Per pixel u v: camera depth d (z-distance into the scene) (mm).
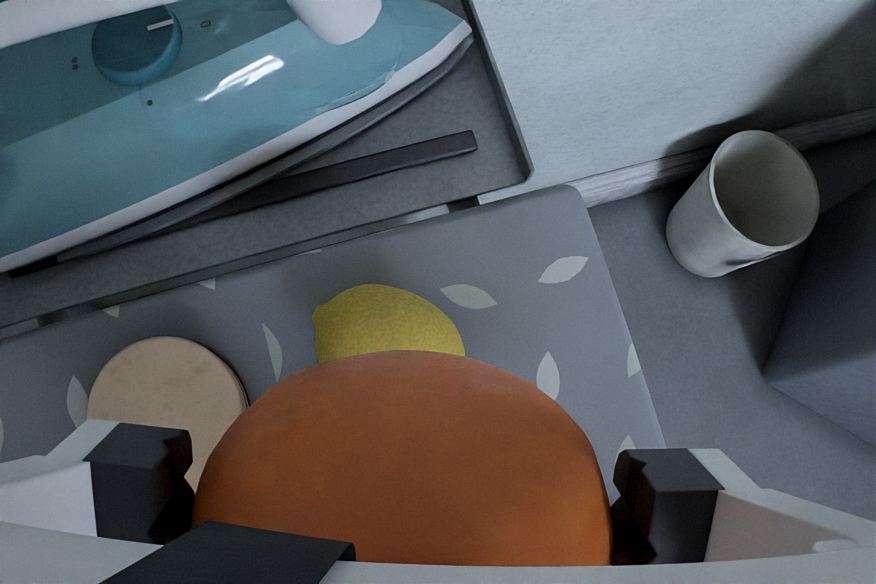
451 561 75
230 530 54
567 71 799
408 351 101
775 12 780
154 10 305
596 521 87
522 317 363
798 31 848
